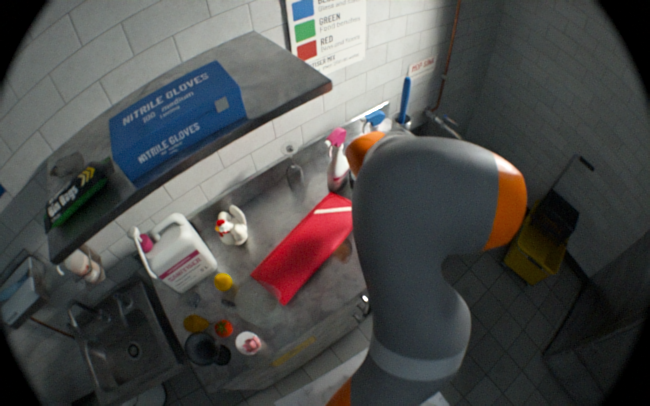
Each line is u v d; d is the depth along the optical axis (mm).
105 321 949
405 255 309
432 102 1548
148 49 561
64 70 437
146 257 789
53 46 377
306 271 976
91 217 419
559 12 982
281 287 949
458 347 330
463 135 2202
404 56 1143
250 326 912
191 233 850
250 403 1522
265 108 517
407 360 331
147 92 589
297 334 896
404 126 1129
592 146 1255
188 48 630
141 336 1052
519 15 1226
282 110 530
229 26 655
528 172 1842
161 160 463
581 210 1527
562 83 1247
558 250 1610
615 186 1192
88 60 469
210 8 585
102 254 859
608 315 969
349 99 1142
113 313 981
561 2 928
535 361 1490
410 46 1117
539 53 1274
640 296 745
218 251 1053
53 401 1111
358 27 889
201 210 1028
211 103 447
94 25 422
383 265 320
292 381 1596
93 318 964
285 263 988
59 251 386
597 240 1467
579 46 1002
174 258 824
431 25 1088
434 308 321
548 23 1093
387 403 346
